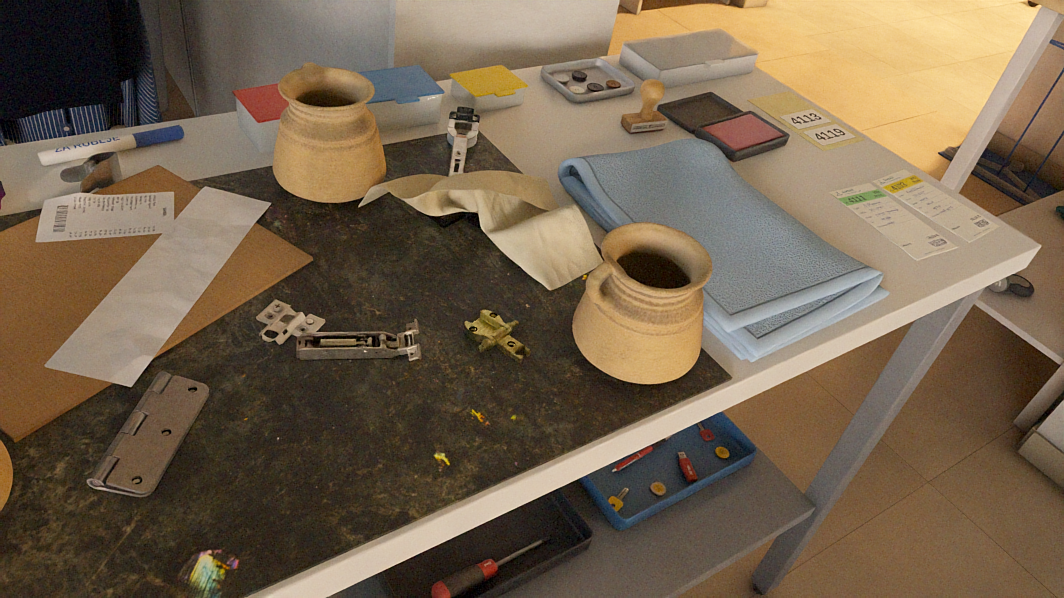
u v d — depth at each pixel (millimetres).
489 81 1007
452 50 1110
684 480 1301
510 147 948
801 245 840
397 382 640
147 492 530
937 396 1998
